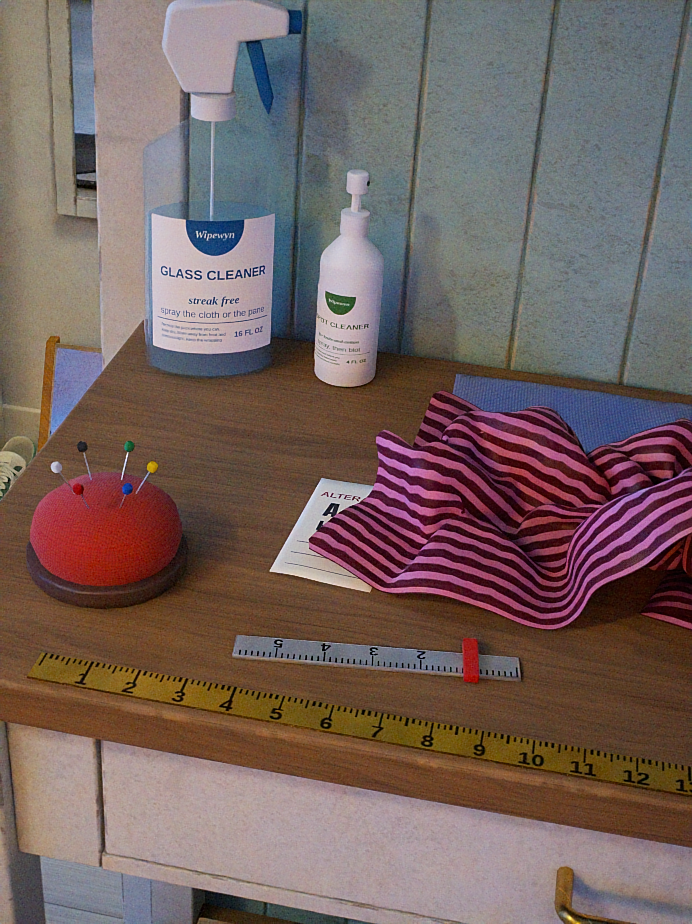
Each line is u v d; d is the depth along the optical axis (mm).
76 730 690
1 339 2410
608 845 692
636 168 944
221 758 680
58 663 698
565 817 655
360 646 724
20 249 2313
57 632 722
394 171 980
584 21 902
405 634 739
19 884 800
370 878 737
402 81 946
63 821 766
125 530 735
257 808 728
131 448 766
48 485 847
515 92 935
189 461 882
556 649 735
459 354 1042
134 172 1013
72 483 767
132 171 1013
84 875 1678
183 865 762
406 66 941
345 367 973
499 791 655
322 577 779
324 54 948
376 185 988
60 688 684
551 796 650
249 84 969
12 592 750
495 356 1037
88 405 939
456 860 718
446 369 1019
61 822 767
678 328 997
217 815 736
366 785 670
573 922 676
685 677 720
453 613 758
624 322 1003
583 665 724
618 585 790
